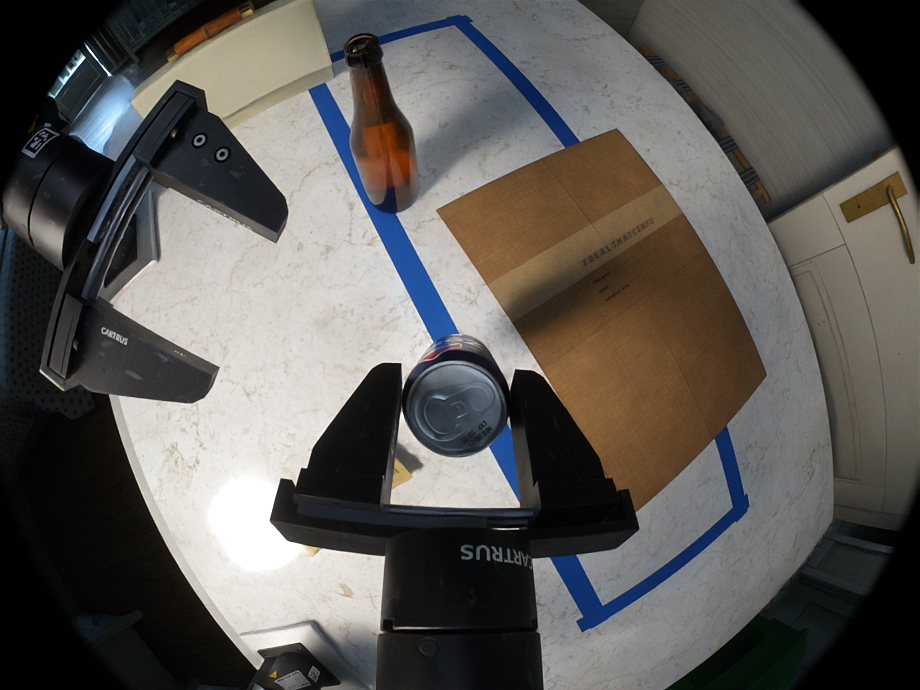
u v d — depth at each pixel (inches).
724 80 27.21
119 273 13.94
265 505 13.83
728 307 15.83
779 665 12.96
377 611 13.49
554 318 15.23
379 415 6.49
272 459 14.12
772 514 14.82
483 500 14.40
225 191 4.66
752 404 15.49
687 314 15.62
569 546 5.18
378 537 4.72
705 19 22.07
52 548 33.24
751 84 23.69
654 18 29.02
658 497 14.71
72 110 43.53
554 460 6.02
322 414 14.48
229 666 36.97
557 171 16.09
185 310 14.61
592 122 16.82
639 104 17.31
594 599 13.98
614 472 14.61
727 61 24.49
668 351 15.35
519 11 18.02
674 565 14.30
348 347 14.84
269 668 10.82
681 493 14.78
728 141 30.03
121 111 48.99
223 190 4.64
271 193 5.07
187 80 9.86
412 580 3.91
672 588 14.14
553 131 16.56
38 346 27.71
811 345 16.24
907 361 9.77
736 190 17.06
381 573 13.77
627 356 15.21
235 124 15.72
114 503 39.58
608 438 14.77
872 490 14.65
